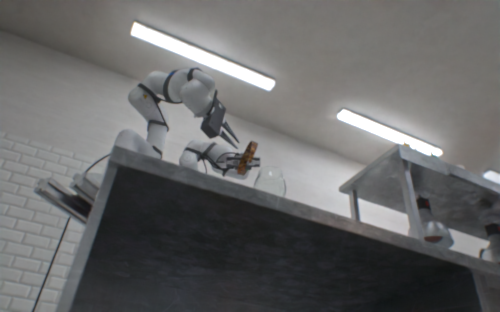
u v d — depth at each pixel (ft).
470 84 10.094
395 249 3.124
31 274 7.272
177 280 4.236
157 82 4.205
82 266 2.032
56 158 8.663
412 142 11.842
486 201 5.693
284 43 9.466
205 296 4.571
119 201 2.786
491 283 3.429
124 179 2.524
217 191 2.578
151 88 4.318
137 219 3.015
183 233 3.173
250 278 3.996
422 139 12.061
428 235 4.910
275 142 12.017
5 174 8.007
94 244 3.525
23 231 7.596
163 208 2.826
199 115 3.970
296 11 8.722
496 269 3.459
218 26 9.205
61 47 10.094
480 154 12.461
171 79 4.067
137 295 4.245
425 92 10.440
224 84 10.751
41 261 7.459
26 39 9.961
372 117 11.407
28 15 9.349
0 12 9.338
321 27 9.016
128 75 10.741
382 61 9.693
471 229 6.457
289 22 8.970
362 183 5.541
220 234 3.135
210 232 3.117
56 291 7.306
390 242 3.045
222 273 3.931
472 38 8.956
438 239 5.083
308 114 11.506
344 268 3.560
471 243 13.716
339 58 9.717
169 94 4.047
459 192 5.546
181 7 8.858
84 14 9.208
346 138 12.298
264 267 3.695
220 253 3.479
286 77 10.369
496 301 3.357
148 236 3.279
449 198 5.701
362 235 2.959
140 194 2.676
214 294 4.581
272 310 4.852
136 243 3.430
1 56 9.398
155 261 3.782
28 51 9.808
